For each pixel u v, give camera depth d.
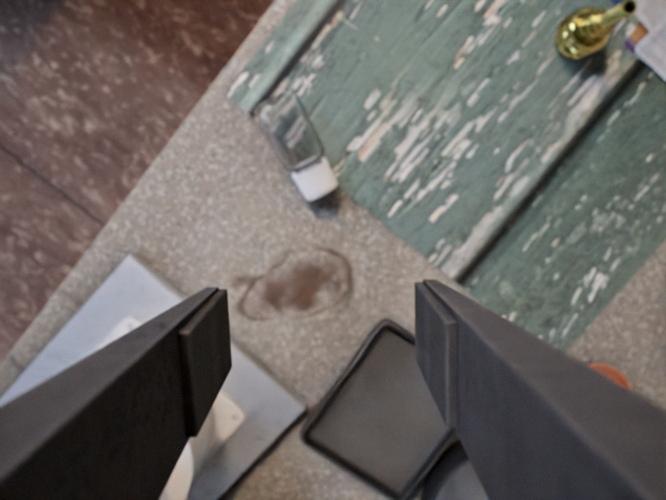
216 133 0.412
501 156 0.414
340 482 0.452
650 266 0.429
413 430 0.442
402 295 0.431
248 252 0.425
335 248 0.425
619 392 0.051
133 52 1.274
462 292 0.431
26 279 1.347
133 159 1.308
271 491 0.453
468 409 0.080
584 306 0.431
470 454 0.079
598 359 0.440
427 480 0.447
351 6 0.397
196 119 0.410
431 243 0.423
